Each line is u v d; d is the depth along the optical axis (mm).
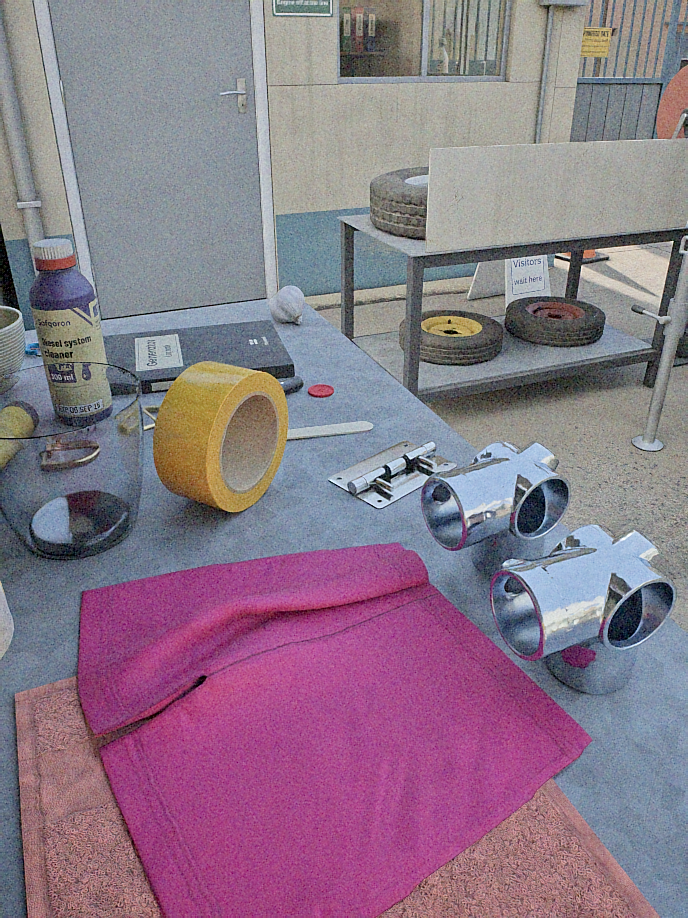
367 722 378
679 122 2679
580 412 2631
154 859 313
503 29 3646
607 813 338
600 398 2736
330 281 3883
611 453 2363
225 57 3189
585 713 390
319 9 3217
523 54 3691
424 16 3454
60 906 296
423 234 2255
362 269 3922
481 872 309
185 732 371
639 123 7057
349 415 711
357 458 637
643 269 4357
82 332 646
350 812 333
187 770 353
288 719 380
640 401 2712
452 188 2082
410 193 2225
